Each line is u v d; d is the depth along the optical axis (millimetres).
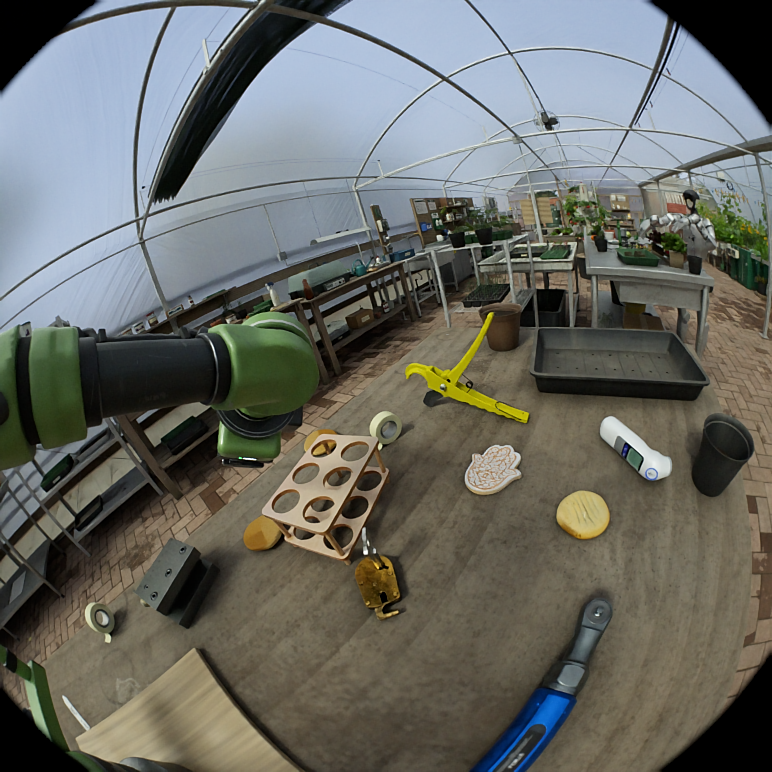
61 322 1164
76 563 1236
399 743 120
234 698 168
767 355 834
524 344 686
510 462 378
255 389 141
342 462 369
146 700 129
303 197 2992
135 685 149
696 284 703
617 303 2008
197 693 160
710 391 303
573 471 332
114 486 1790
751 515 383
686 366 358
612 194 6273
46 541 1159
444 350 784
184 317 2287
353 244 3667
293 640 239
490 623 211
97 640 198
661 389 346
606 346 544
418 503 380
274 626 257
